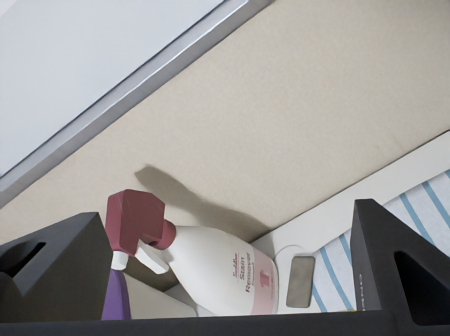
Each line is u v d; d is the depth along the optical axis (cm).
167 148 58.9
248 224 73.5
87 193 62.0
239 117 57.4
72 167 58.3
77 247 11.0
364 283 11.5
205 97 54.3
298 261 68.4
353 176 69.7
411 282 11.1
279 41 50.7
